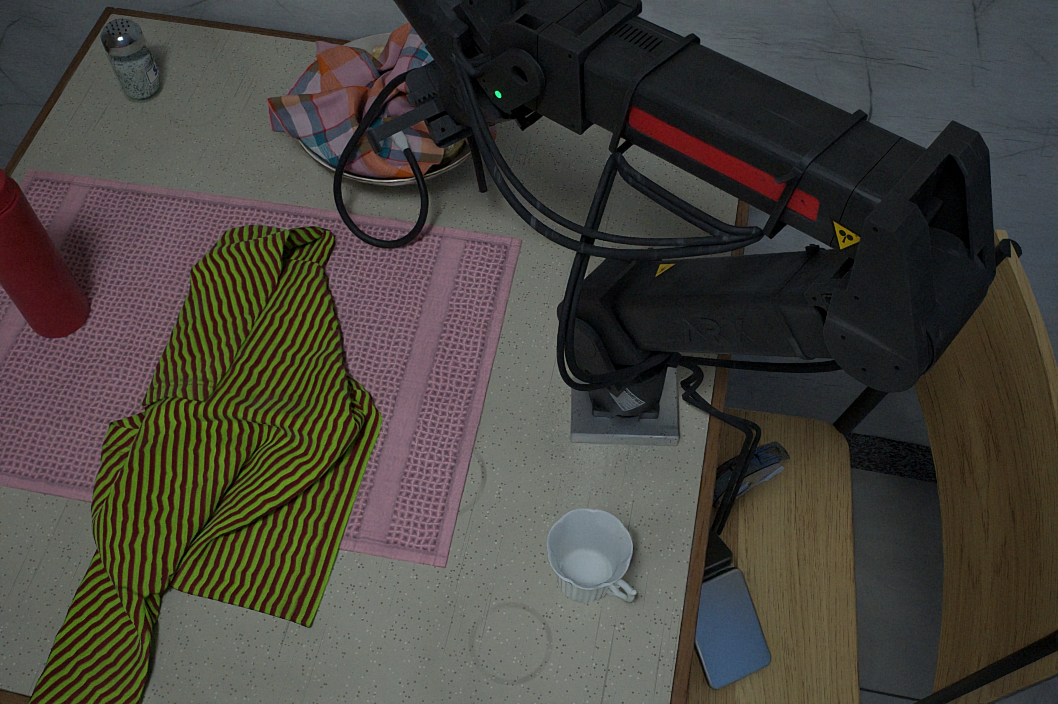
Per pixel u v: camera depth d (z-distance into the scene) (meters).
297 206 0.986
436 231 0.971
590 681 0.759
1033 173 1.090
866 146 0.521
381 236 0.968
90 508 0.827
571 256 0.961
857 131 0.527
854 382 1.487
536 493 0.837
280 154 1.024
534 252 0.963
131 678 0.751
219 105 1.059
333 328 0.901
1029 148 1.063
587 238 0.615
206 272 0.928
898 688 1.497
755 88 0.551
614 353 0.769
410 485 0.837
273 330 0.894
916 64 1.005
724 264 0.678
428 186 1.004
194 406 0.838
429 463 0.847
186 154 1.024
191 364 0.876
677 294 0.681
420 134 0.950
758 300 0.618
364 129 0.907
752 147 0.532
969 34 0.964
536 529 0.821
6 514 0.824
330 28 1.121
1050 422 0.826
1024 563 0.814
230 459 0.828
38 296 0.854
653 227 0.980
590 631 0.779
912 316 0.510
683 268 0.709
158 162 1.018
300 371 0.874
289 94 0.965
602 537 0.784
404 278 0.943
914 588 1.576
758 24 1.004
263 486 0.814
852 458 1.654
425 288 0.937
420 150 0.958
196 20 1.126
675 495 0.837
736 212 0.993
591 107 0.599
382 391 0.882
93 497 0.823
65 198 0.989
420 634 0.777
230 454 0.830
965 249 0.551
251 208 0.984
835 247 0.539
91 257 0.952
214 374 0.859
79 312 0.901
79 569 0.800
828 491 1.166
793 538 1.137
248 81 1.077
